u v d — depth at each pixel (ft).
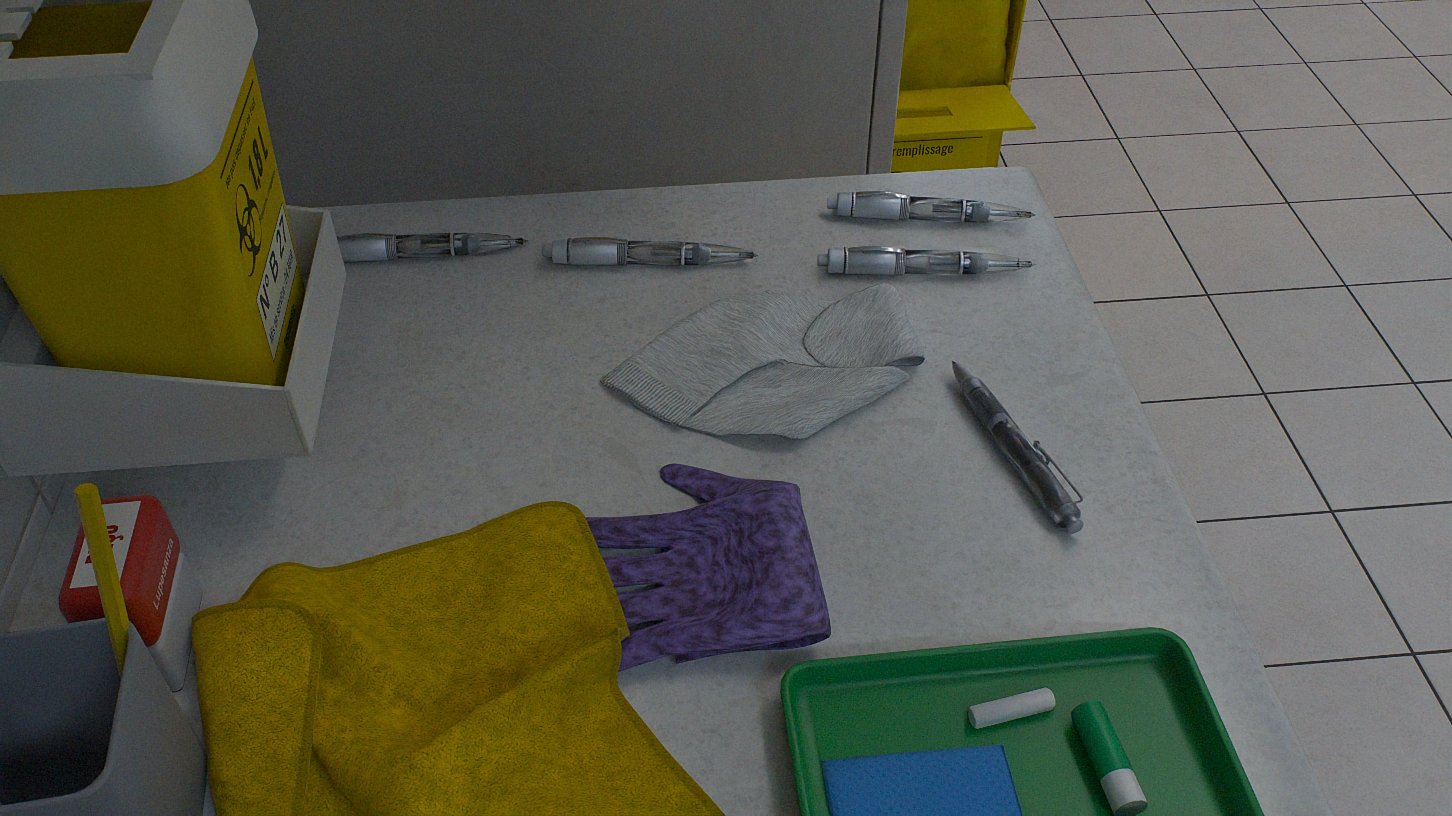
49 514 2.141
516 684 1.888
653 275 2.593
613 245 2.579
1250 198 7.790
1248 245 7.455
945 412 2.302
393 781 1.687
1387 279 7.218
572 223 2.722
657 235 2.689
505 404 2.327
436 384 2.367
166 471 2.215
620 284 2.573
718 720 1.852
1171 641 1.880
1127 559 2.057
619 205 2.768
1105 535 2.094
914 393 2.338
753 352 2.365
